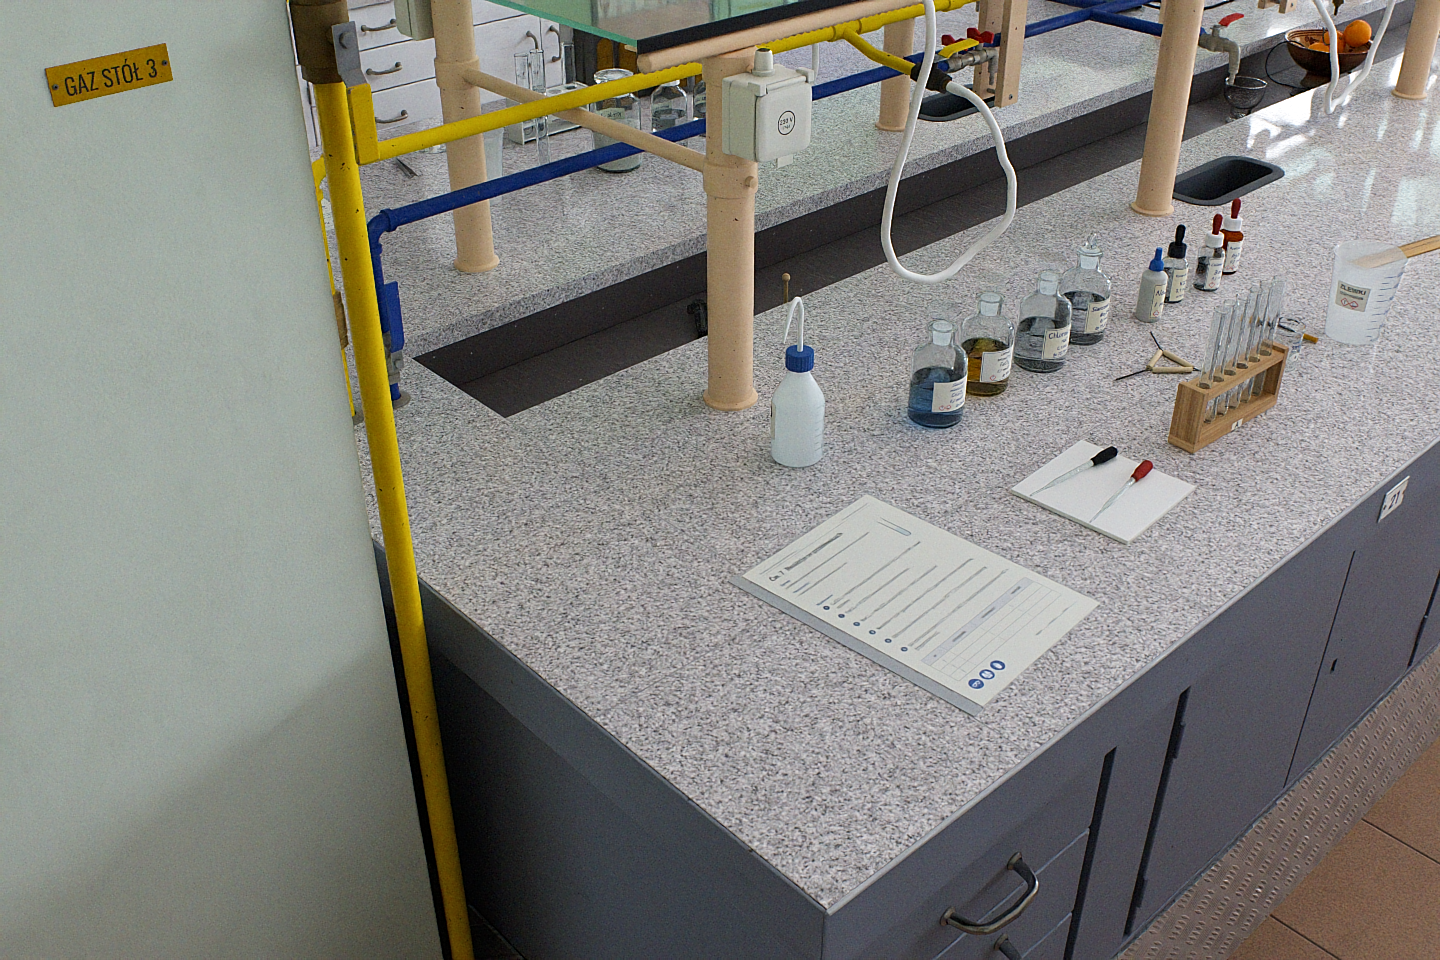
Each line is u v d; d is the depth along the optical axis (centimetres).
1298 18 334.0
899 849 114.3
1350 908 218.1
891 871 113.2
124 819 127.9
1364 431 169.8
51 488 110.4
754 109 149.1
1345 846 229.0
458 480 162.1
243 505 123.2
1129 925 171.6
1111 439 168.6
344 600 135.3
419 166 250.2
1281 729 180.3
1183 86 217.1
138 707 124.2
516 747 149.4
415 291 205.6
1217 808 175.2
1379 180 241.9
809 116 154.2
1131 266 211.3
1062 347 181.1
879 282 206.9
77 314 106.2
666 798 121.9
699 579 145.7
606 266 212.5
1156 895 172.7
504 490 160.2
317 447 126.1
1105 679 131.8
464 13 192.0
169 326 111.7
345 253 118.8
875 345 189.8
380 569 153.0
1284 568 148.2
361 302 121.2
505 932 173.8
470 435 170.6
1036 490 158.2
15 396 105.5
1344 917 216.6
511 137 261.2
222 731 131.6
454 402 177.6
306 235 116.8
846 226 245.8
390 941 159.8
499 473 163.3
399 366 172.5
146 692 124.1
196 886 137.0
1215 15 335.9
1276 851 204.0
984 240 195.6
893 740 125.2
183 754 129.6
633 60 272.1
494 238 222.0
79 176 102.1
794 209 234.9
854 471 163.0
